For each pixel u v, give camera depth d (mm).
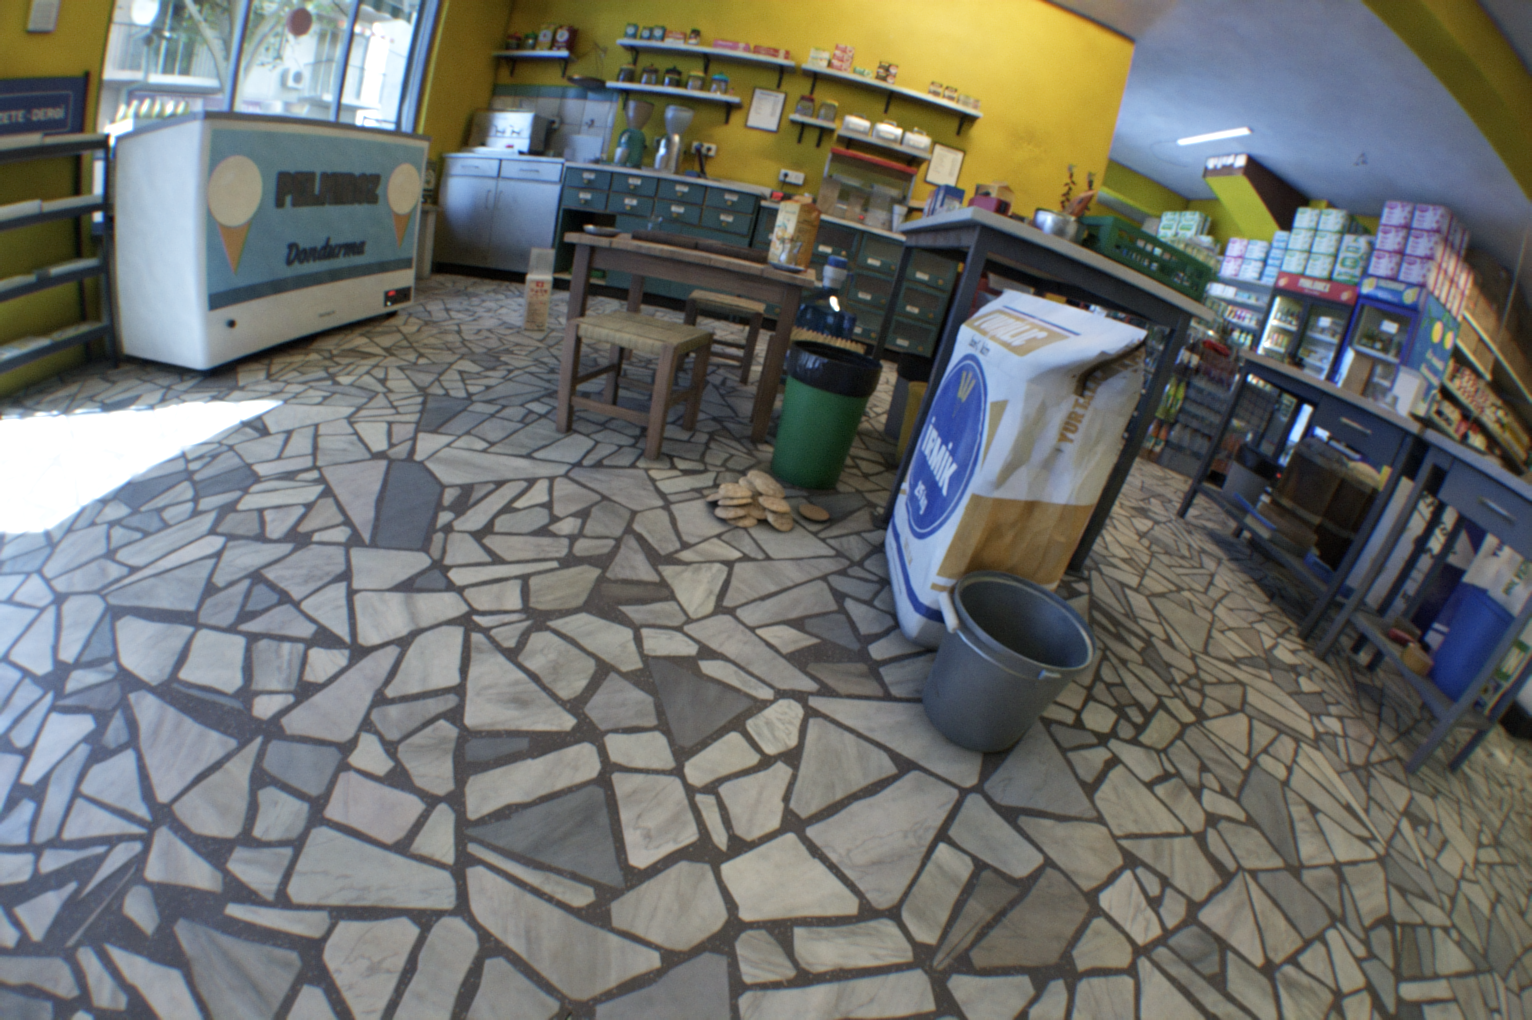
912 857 588
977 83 3015
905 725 788
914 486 1085
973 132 3192
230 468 911
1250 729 902
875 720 786
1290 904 513
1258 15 1610
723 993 413
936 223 1293
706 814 595
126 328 1129
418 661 674
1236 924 496
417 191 1949
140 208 937
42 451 704
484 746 595
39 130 572
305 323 1594
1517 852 478
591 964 411
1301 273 3350
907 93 2952
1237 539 2160
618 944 436
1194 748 829
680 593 954
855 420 1380
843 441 1397
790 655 878
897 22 2868
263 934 310
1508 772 791
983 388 838
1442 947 351
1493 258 1734
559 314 2751
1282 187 3448
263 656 581
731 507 1206
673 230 3189
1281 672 1140
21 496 570
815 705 790
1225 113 2951
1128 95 3570
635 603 904
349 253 1697
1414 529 1413
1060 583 1305
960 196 1406
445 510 999
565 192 3103
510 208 3177
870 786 678
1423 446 988
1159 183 5473
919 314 3300
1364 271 2651
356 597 736
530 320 2312
